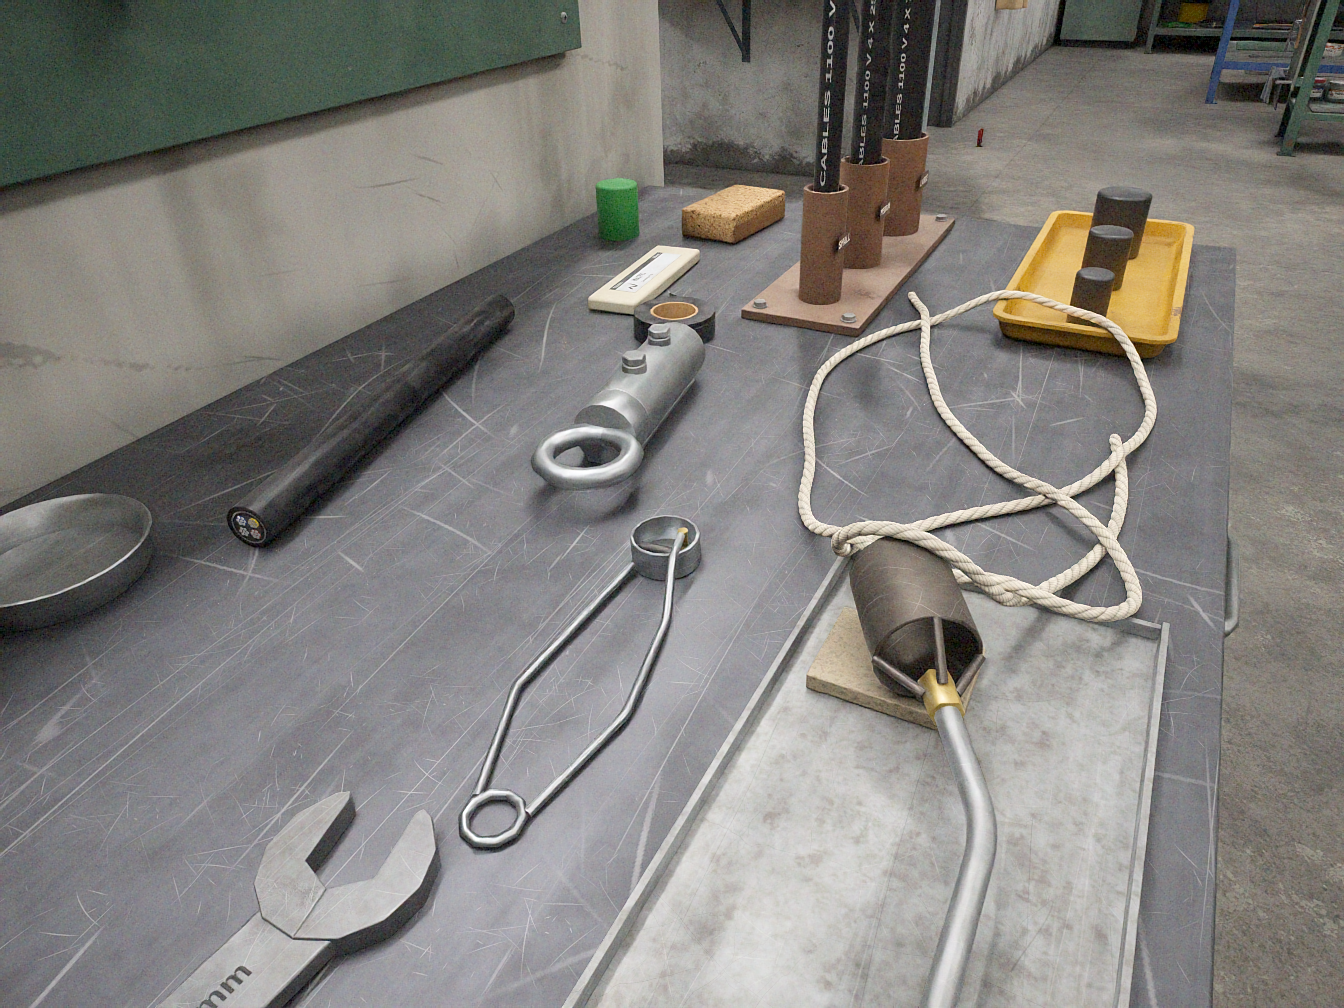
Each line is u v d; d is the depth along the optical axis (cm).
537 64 89.5
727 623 43.8
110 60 52.6
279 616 45.1
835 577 45.3
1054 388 63.7
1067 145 493.3
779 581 46.4
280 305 69.2
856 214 80.4
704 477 55.0
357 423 56.6
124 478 56.6
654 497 53.3
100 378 58.3
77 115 51.7
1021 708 38.3
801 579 46.5
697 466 56.1
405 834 33.0
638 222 95.1
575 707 39.4
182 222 60.8
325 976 29.7
